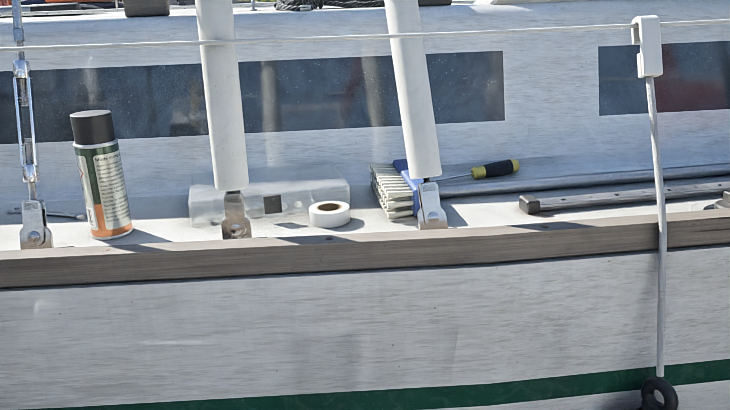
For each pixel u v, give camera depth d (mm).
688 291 905
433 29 1268
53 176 1253
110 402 897
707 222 877
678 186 1110
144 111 4143
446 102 4691
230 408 911
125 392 893
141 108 4132
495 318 880
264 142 1266
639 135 1318
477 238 843
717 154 1330
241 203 922
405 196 1028
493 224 1005
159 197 1204
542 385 929
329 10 1302
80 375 880
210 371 887
